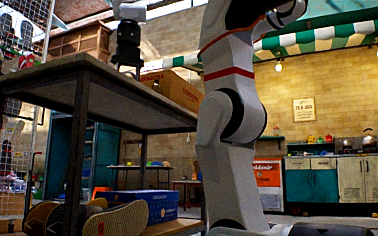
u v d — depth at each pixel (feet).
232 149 2.483
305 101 15.779
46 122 25.223
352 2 14.343
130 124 4.866
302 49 14.826
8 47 7.368
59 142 21.987
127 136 20.923
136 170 19.987
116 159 20.642
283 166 14.587
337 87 15.203
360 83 14.704
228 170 2.402
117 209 2.953
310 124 15.475
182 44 20.283
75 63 2.386
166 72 3.882
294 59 16.532
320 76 15.708
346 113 14.766
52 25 26.710
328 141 14.323
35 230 2.954
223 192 2.406
